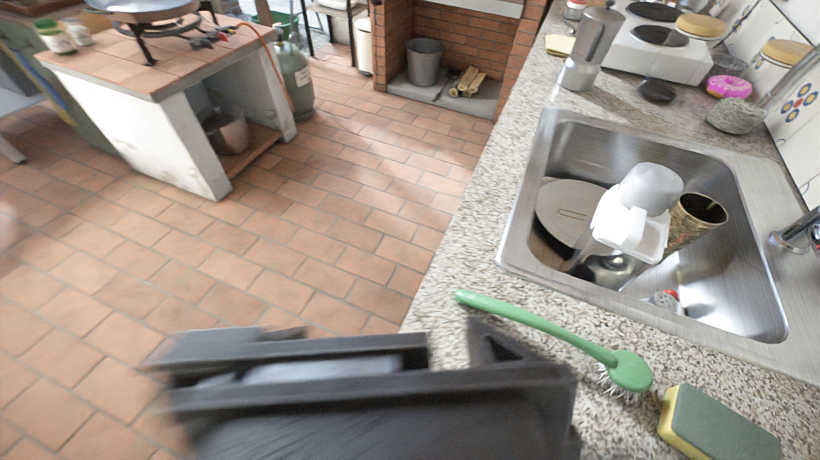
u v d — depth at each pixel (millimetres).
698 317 628
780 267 535
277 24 1935
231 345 103
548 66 976
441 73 2738
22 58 1447
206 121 1738
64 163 1902
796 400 407
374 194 1875
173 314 1366
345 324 1378
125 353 1260
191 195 1796
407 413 81
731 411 365
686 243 667
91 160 1930
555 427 89
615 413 387
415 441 74
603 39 784
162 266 1508
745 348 444
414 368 102
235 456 73
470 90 2441
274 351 100
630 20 1047
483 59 2634
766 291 518
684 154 748
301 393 84
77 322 1326
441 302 466
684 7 1196
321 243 1637
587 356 428
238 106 1859
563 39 1088
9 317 1325
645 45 920
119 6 1428
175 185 1822
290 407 83
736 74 938
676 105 864
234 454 73
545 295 482
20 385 1175
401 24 2461
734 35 1114
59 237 1579
